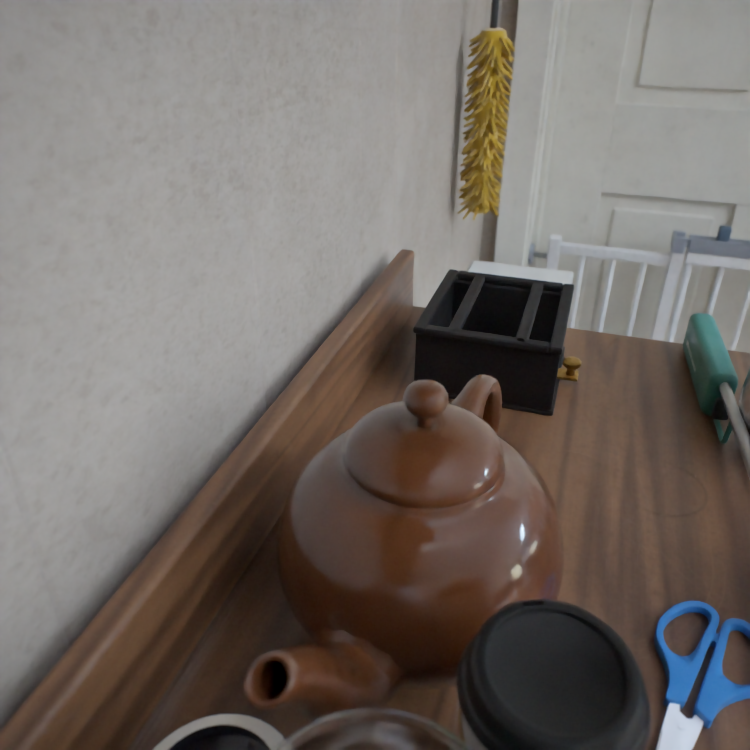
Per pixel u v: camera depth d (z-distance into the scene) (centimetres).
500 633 24.7
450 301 64.2
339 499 31.1
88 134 26.8
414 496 29.3
